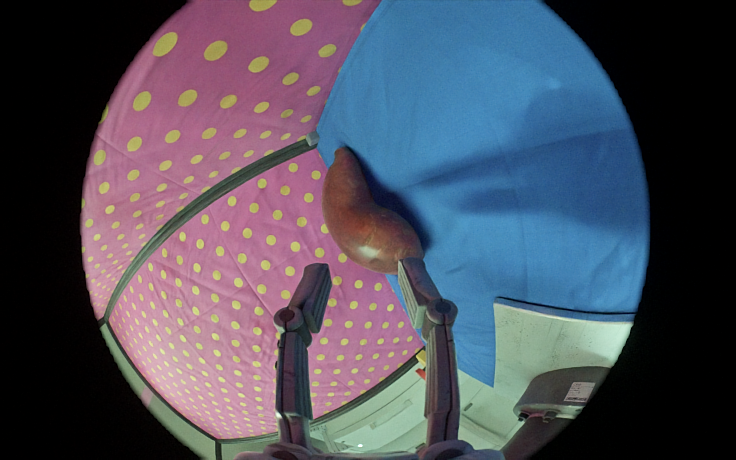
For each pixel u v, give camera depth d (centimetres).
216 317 22.2
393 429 65.4
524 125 5.9
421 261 8.7
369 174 21.9
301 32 7.2
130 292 10.6
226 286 23.9
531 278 9.4
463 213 13.2
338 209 17.7
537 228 7.9
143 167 6.4
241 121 14.0
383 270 15.8
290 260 29.2
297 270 29.6
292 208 29.6
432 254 19.5
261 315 26.2
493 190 9.9
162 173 9.8
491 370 18.4
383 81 11.9
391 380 34.6
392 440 65.0
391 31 7.8
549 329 7.2
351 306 33.4
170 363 13.0
